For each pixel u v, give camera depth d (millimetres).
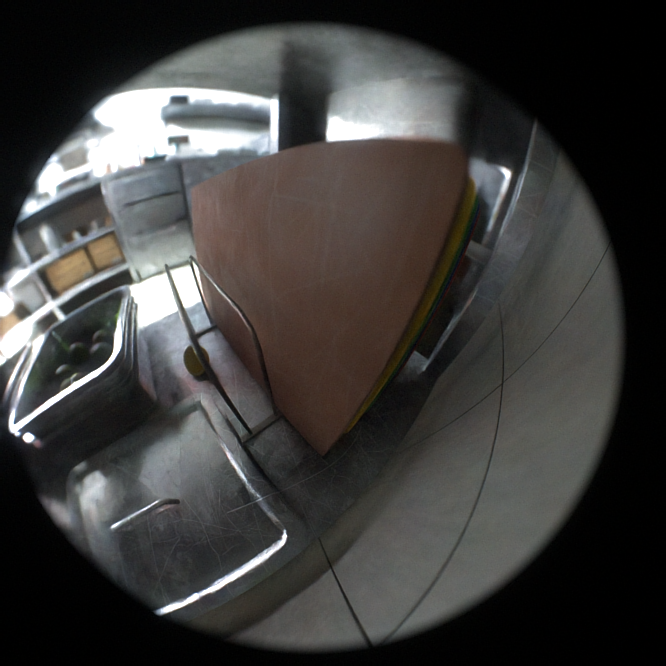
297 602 78
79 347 224
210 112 886
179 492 153
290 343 178
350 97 232
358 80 179
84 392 131
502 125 139
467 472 101
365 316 103
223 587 78
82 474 116
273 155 102
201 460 189
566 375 53
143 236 967
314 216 102
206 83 155
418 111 177
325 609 56
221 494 163
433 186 51
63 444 119
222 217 203
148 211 892
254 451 241
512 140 165
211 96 816
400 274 79
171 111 665
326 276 114
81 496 94
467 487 86
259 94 244
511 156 233
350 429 252
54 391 156
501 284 190
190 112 786
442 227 56
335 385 148
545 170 68
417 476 178
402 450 332
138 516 98
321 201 93
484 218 647
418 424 377
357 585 70
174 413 225
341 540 172
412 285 76
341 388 143
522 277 198
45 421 92
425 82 123
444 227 56
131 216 820
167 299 944
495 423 110
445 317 944
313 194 95
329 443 197
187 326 140
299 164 91
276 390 258
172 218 1053
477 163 254
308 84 211
